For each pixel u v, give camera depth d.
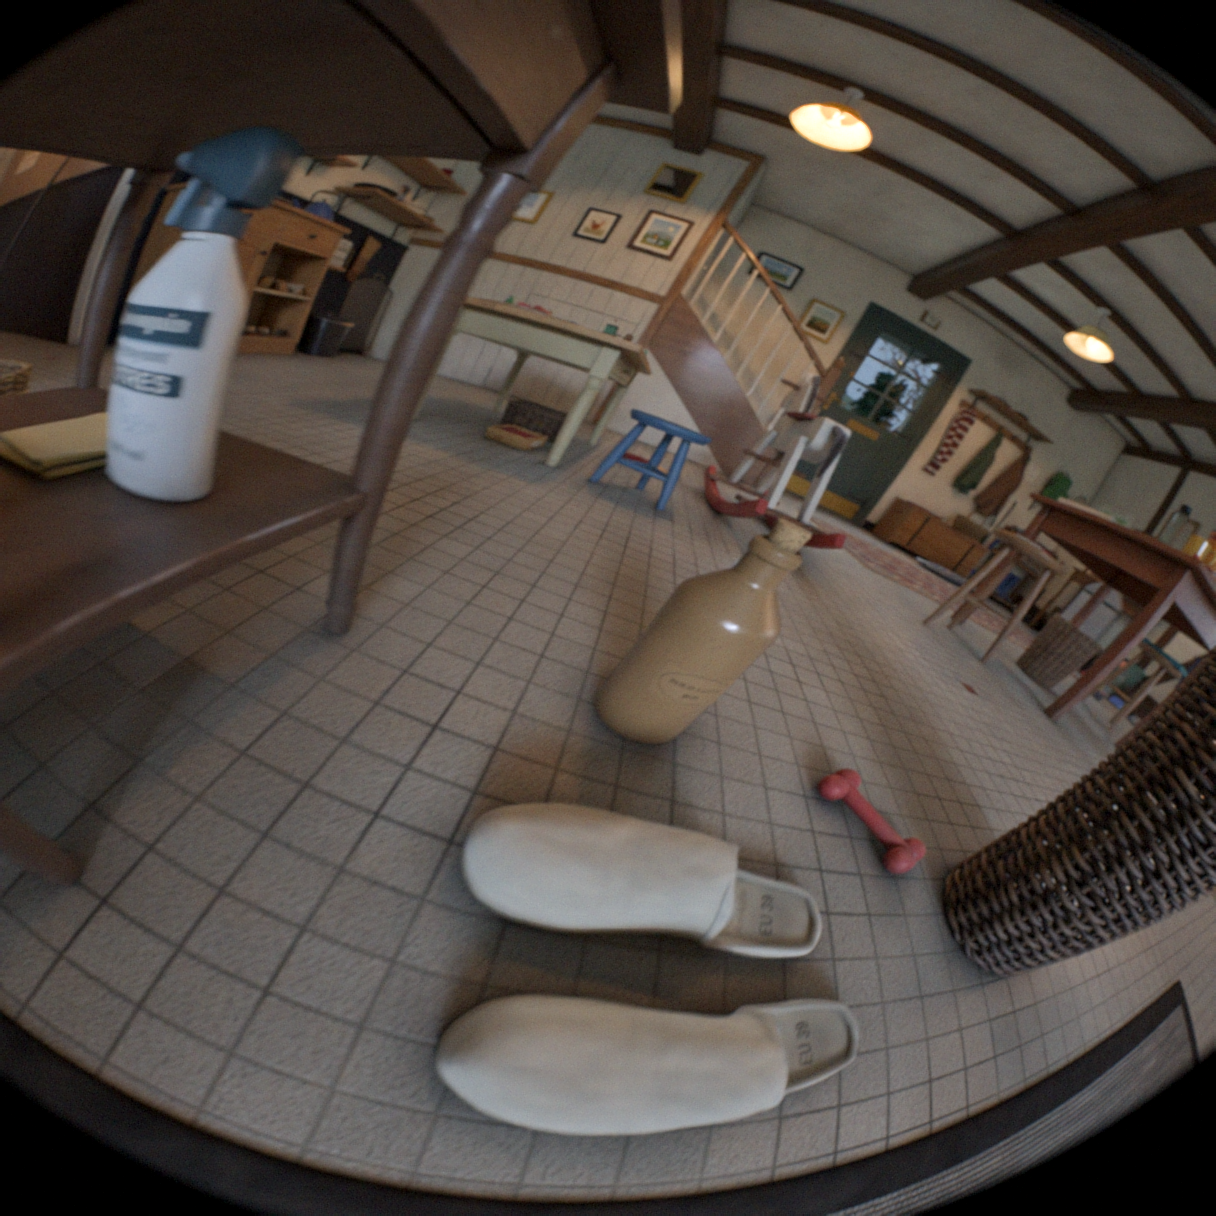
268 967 0.124
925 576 2.540
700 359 2.626
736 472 1.762
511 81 0.099
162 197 0.763
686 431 1.110
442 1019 0.131
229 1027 0.079
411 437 1.072
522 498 0.919
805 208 2.284
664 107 0.166
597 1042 0.112
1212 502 1.706
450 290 0.226
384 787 0.265
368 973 0.144
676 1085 0.086
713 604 0.331
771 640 0.338
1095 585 2.314
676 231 2.169
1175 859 0.109
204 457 0.194
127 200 0.169
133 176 0.151
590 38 0.088
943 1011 0.156
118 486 0.186
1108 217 0.629
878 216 1.956
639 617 0.626
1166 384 1.526
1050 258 1.215
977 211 1.293
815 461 1.371
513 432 1.424
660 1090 0.083
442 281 0.221
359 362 2.317
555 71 0.106
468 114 0.127
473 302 1.009
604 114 1.666
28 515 0.131
